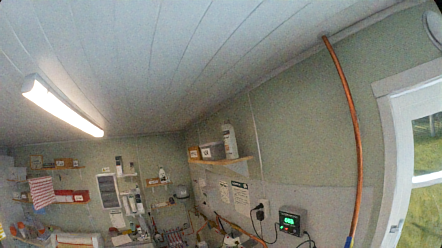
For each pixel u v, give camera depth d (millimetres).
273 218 723
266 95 762
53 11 90
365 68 295
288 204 635
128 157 1779
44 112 467
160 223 1768
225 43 450
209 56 518
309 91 533
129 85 594
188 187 2113
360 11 200
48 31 125
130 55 398
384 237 162
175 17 298
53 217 881
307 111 554
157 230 1716
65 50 228
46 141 1079
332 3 221
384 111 250
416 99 148
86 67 355
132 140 1851
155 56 446
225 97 1040
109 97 646
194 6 273
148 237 1315
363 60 293
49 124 654
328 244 390
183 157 2172
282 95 667
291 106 628
